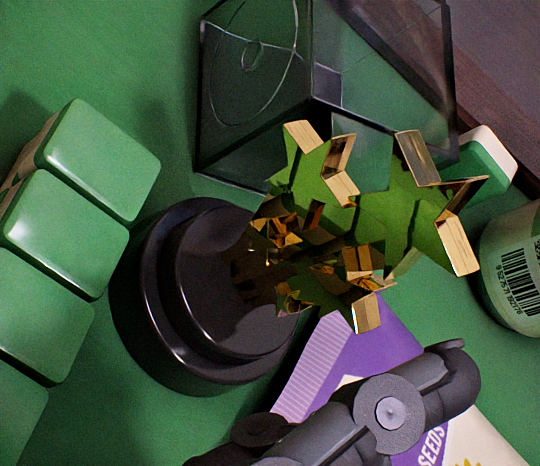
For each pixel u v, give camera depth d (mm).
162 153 420
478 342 508
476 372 245
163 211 387
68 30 408
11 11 394
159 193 413
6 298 312
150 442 377
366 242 329
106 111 408
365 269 337
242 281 376
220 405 401
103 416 368
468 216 532
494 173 489
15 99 384
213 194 430
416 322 484
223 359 375
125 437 371
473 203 506
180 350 371
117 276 382
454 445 436
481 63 1160
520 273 489
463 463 435
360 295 331
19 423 303
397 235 316
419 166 310
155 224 381
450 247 305
